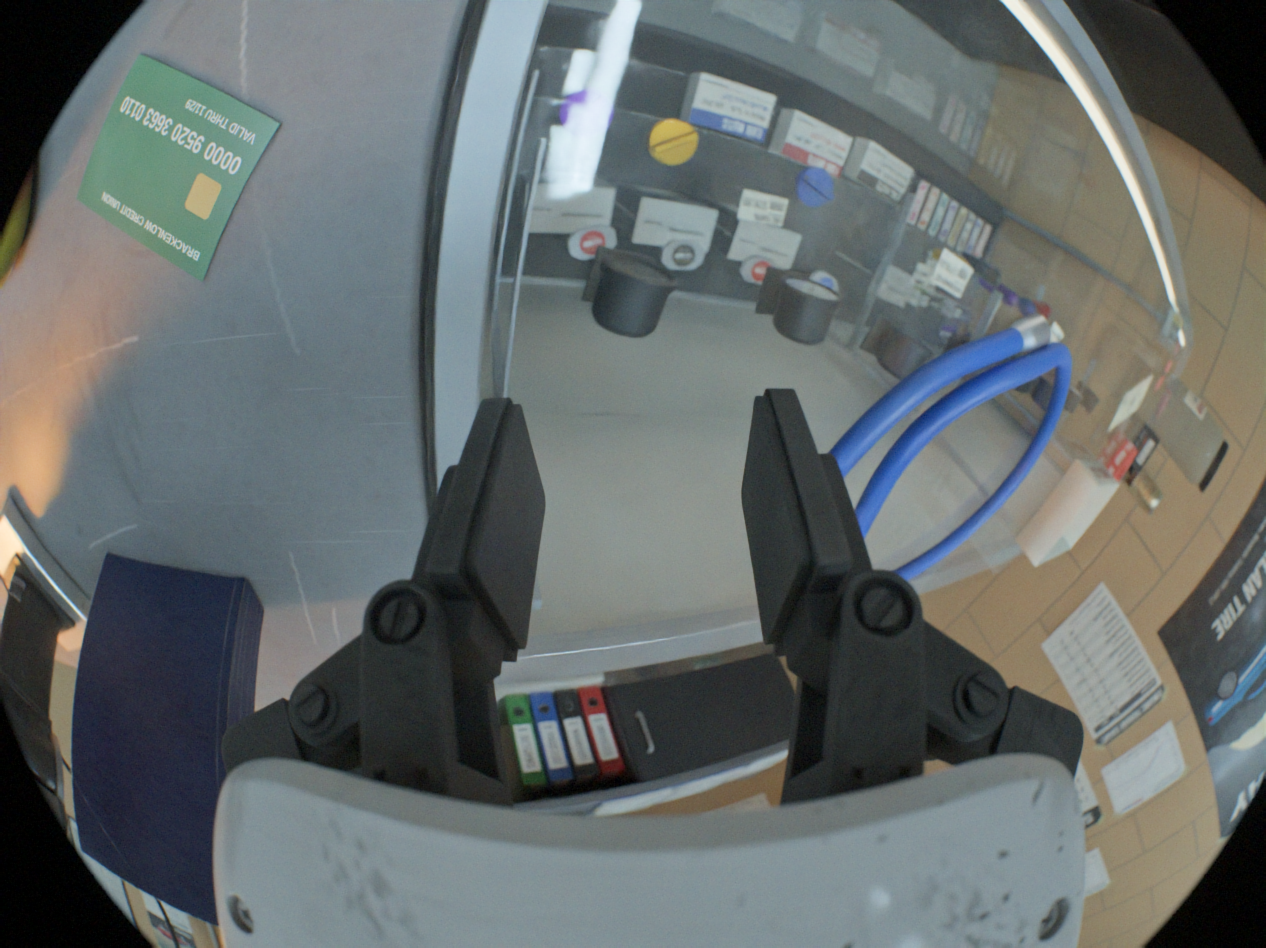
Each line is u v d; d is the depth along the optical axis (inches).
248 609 6.51
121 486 4.33
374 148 3.59
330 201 3.77
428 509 7.65
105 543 4.63
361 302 4.71
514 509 3.29
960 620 50.78
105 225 2.03
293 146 3.13
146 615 4.72
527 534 3.60
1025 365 7.88
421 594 2.40
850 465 8.72
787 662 2.90
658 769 46.73
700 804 57.52
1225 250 11.97
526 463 3.66
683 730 51.21
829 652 2.44
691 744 49.96
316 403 5.30
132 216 2.29
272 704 2.09
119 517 4.58
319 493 6.21
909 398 8.06
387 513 6.91
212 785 3.60
